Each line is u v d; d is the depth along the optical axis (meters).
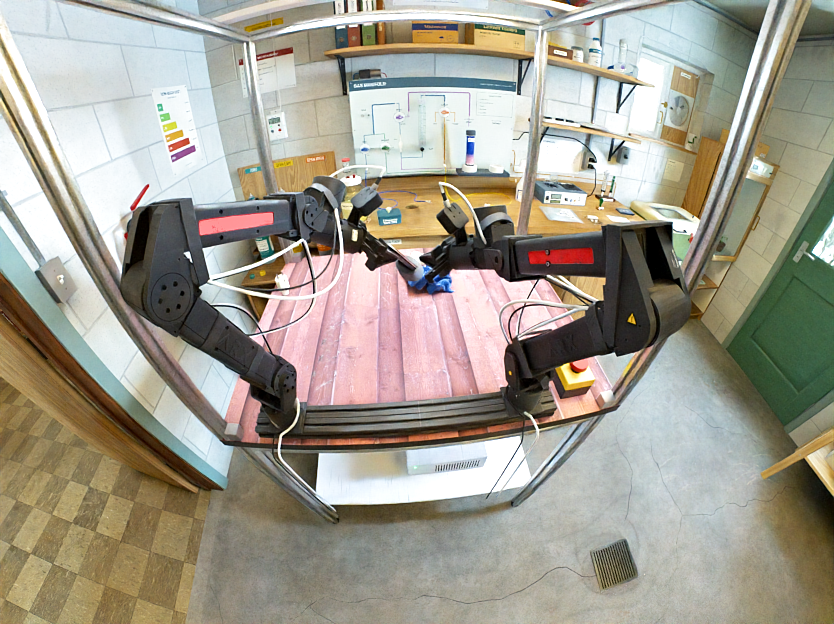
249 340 0.376
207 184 1.225
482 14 0.554
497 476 1.052
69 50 0.358
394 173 1.450
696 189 1.516
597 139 1.434
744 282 1.496
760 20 0.712
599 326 0.289
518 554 0.965
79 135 0.466
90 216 0.217
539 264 0.375
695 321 1.984
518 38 0.959
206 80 1.034
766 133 1.068
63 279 0.461
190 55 0.861
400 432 0.529
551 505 1.118
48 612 0.470
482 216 0.496
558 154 1.505
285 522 1.071
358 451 0.566
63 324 0.471
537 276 0.474
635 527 0.953
